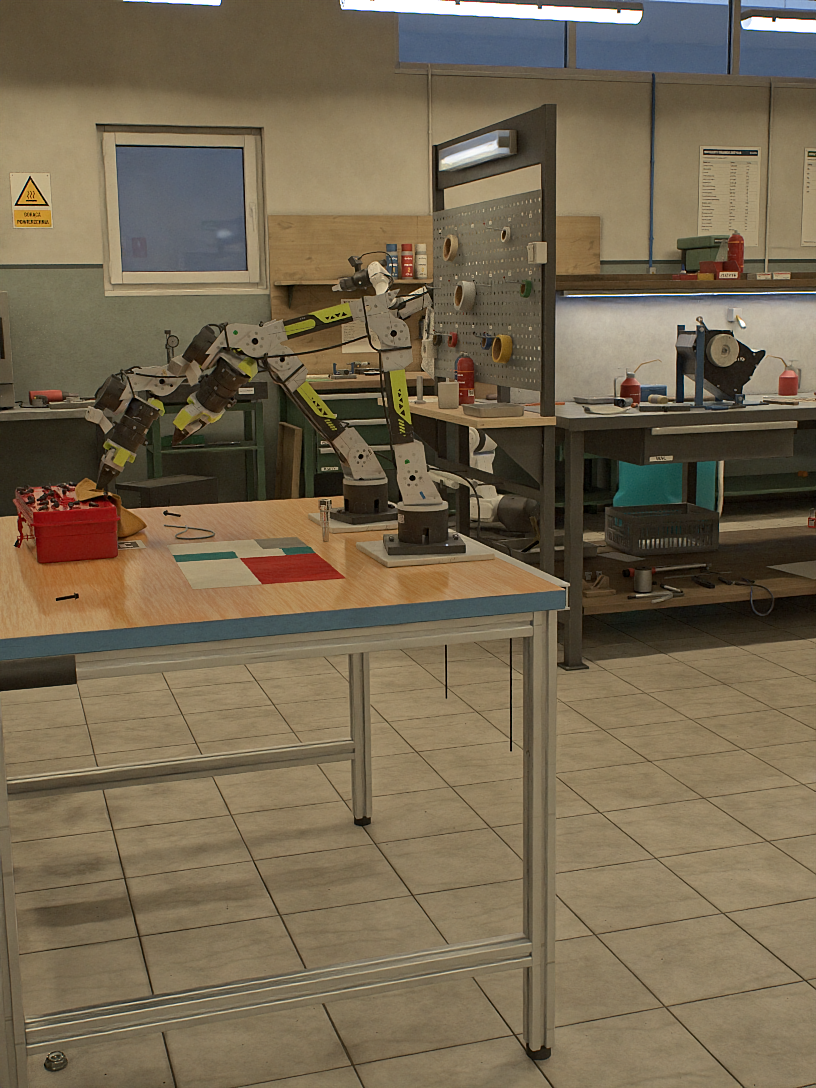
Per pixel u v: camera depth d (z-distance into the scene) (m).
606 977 2.560
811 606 5.597
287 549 2.509
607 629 5.262
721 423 4.663
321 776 3.675
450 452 7.835
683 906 2.854
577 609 4.676
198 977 2.585
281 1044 2.346
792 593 4.941
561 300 5.092
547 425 4.535
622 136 7.823
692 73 7.970
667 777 3.625
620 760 3.764
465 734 4.012
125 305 7.143
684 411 4.661
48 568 2.379
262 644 2.006
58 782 3.068
